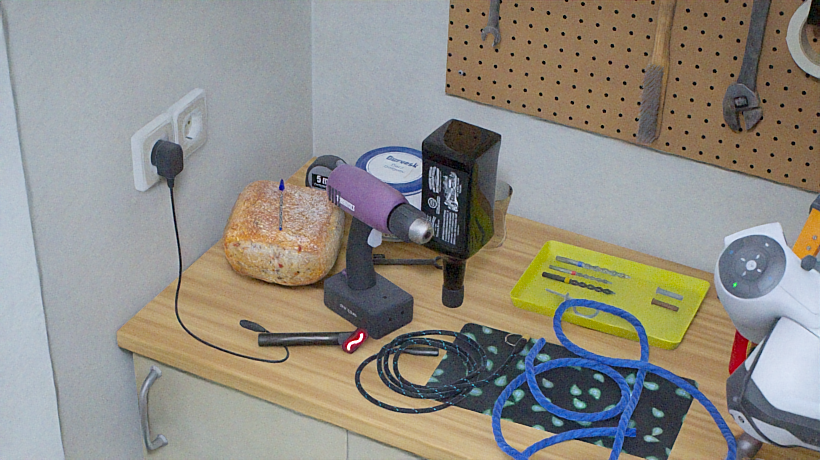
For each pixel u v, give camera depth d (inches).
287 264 88.43
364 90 99.57
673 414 83.63
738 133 87.64
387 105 99.36
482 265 94.22
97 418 90.89
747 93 84.93
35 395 75.89
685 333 89.26
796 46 81.65
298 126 101.47
